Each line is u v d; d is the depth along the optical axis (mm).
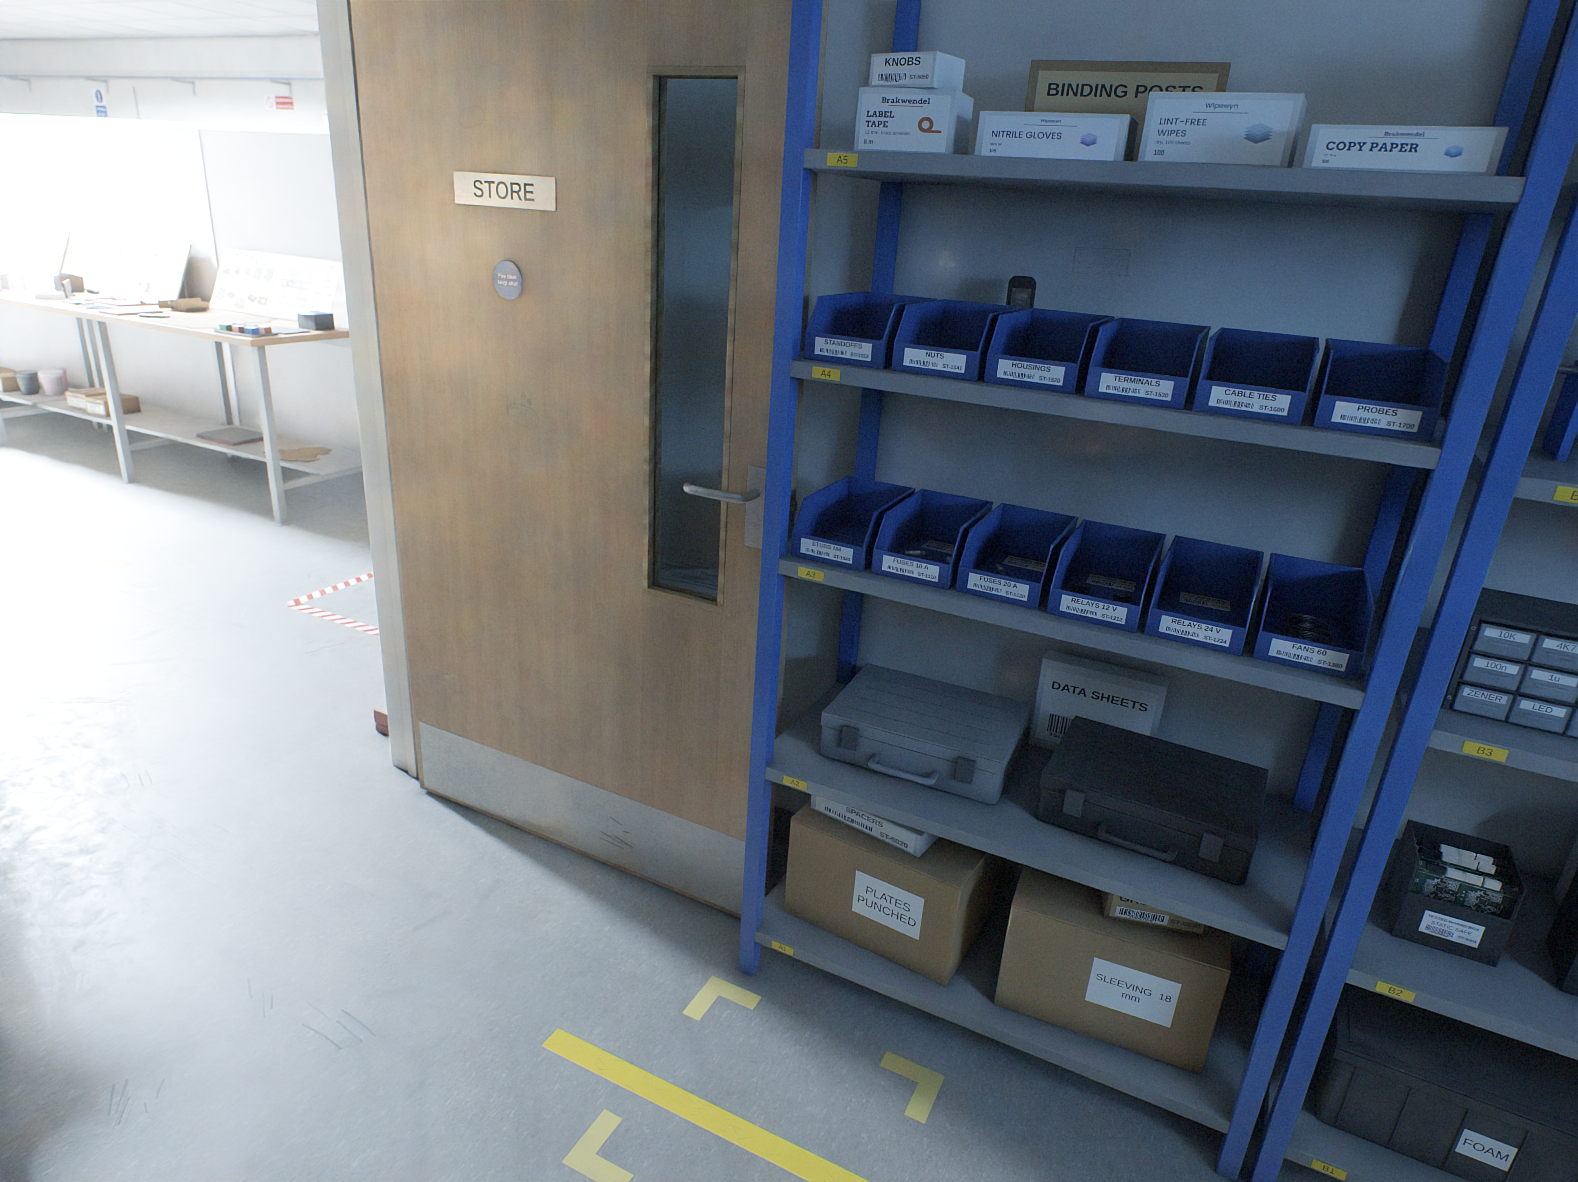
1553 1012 1436
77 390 5613
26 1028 1838
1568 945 1491
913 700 1974
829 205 1966
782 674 2020
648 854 2309
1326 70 1542
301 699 3058
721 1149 1694
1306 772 1840
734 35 1625
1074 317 1647
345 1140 1665
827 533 1877
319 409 5182
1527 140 1460
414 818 2522
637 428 1955
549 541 2154
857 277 1985
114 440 5776
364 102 2020
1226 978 1681
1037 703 2003
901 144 1548
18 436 5723
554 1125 1717
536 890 2292
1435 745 1347
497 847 2433
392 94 1982
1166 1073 1760
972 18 1746
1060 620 1548
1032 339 1689
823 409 2108
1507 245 1148
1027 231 1813
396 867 2337
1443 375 1280
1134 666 1972
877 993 2057
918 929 1917
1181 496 1833
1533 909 1660
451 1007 1949
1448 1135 1584
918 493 1836
